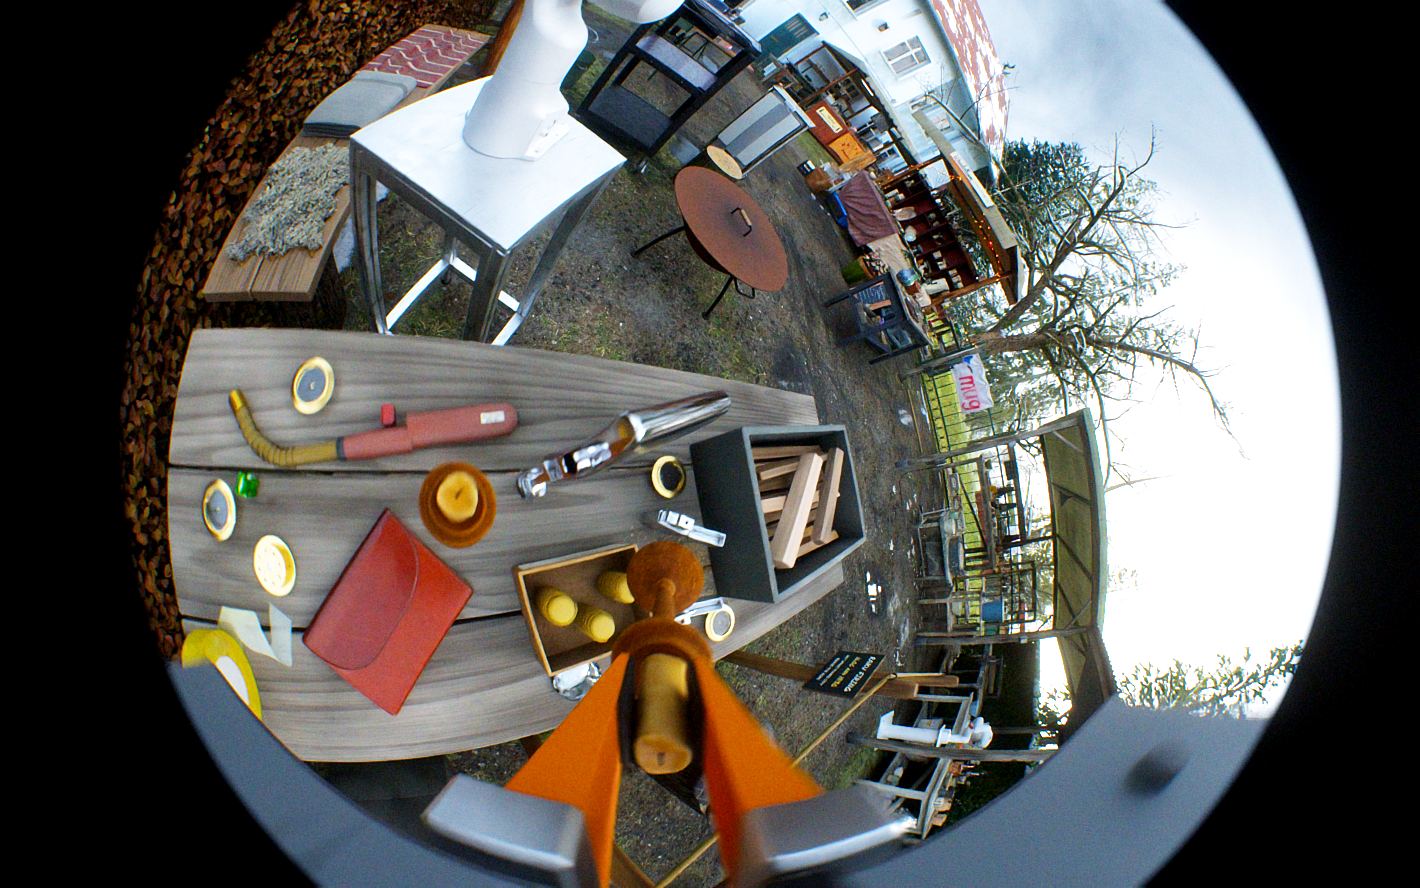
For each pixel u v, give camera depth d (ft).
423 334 2.703
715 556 1.278
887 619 8.890
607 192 4.990
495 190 1.136
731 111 10.444
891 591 9.405
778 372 7.333
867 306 10.048
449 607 0.619
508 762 2.100
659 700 0.258
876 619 8.348
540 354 1.000
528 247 3.800
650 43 3.469
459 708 0.543
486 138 1.014
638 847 2.432
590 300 4.409
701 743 0.198
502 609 0.741
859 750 6.602
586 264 4.456
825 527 1.387
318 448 0.426
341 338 0.520
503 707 0.633
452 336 2.962
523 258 3.731
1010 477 14.410
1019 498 13.981
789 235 9.966
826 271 11.426
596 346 4.351
